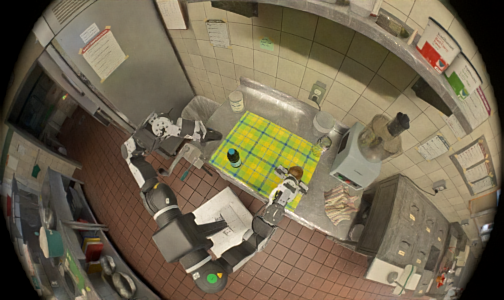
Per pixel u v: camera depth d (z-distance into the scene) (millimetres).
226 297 1196
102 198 1621
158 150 1410
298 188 609
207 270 350
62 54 222
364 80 493
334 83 615
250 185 748
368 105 579
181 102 1375
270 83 873
